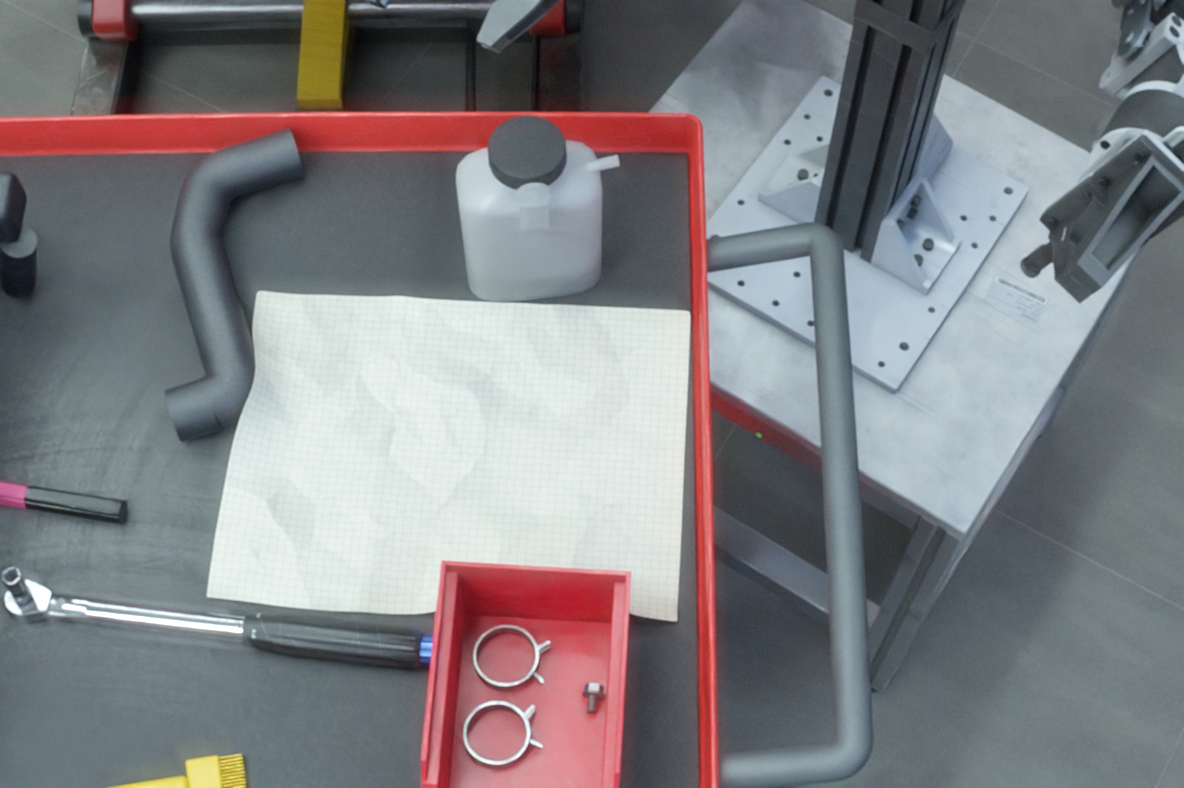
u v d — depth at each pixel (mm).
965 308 1498
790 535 1909
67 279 1130
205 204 1115
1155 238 2088
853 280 1500
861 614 970
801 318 1482
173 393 1054
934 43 1241
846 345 1050
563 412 1083
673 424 1079
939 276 1501
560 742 982
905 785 1776
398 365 1096
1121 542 1901
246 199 1158
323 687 1001
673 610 1017
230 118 1149
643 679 1004
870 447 1437
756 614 1866
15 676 1003
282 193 1160
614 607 955
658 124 1154
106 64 2150
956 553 1459
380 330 1109
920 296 1492
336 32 2109
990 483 1421
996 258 1522
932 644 1849
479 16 2141
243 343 1072
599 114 1147
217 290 1085
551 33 2147
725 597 1875
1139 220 851
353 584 1029
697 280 1126
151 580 1032
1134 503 1923
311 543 1042
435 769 913
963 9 2253
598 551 1040
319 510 1052
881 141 1372
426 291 1125
